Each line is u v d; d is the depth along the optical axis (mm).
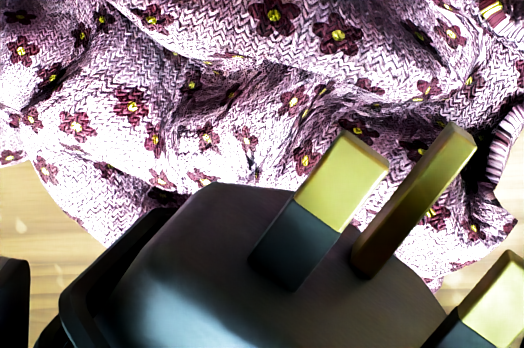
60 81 191
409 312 108
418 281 122
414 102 169
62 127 187
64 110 185
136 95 184
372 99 167
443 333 89
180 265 80
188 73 191
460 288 202
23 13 200
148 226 104
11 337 98
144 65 186
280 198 115
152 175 190
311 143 164
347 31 156
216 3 159
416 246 170
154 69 188
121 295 82
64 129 187
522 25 136
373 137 163
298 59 158
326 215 87
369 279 109
